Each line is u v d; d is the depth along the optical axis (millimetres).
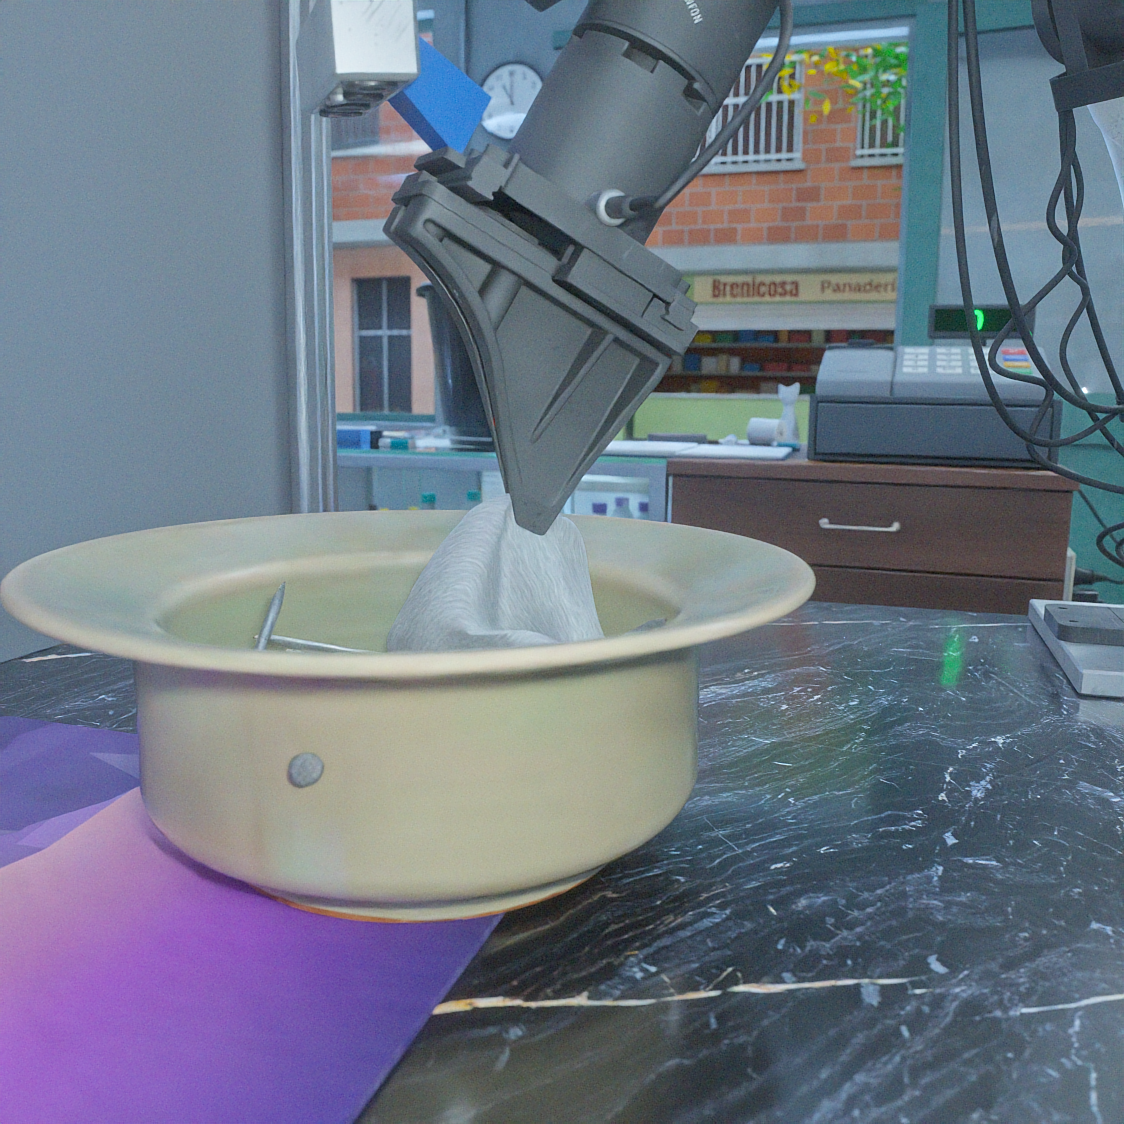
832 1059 242
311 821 268
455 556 358
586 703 279
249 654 226
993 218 406
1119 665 545
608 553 425
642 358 359
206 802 281
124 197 653
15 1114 214
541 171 322
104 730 462
